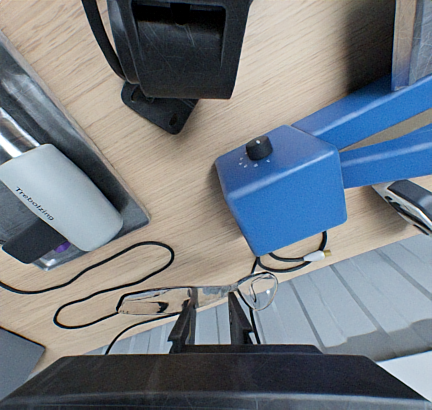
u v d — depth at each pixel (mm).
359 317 381
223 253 381
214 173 296
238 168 215
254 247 216
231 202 185
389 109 204
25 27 205
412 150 166
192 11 98
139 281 400
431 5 166
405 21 165
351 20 217
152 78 117
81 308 441
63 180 227
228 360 60
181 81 119
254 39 218
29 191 216
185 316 95
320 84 245
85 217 243
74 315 452
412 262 406
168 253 372
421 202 246
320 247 384
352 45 228
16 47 212
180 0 87
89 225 248
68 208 232
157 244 352
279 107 255
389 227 374
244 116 258
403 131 215
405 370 287
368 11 214
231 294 142
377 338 349
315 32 219
